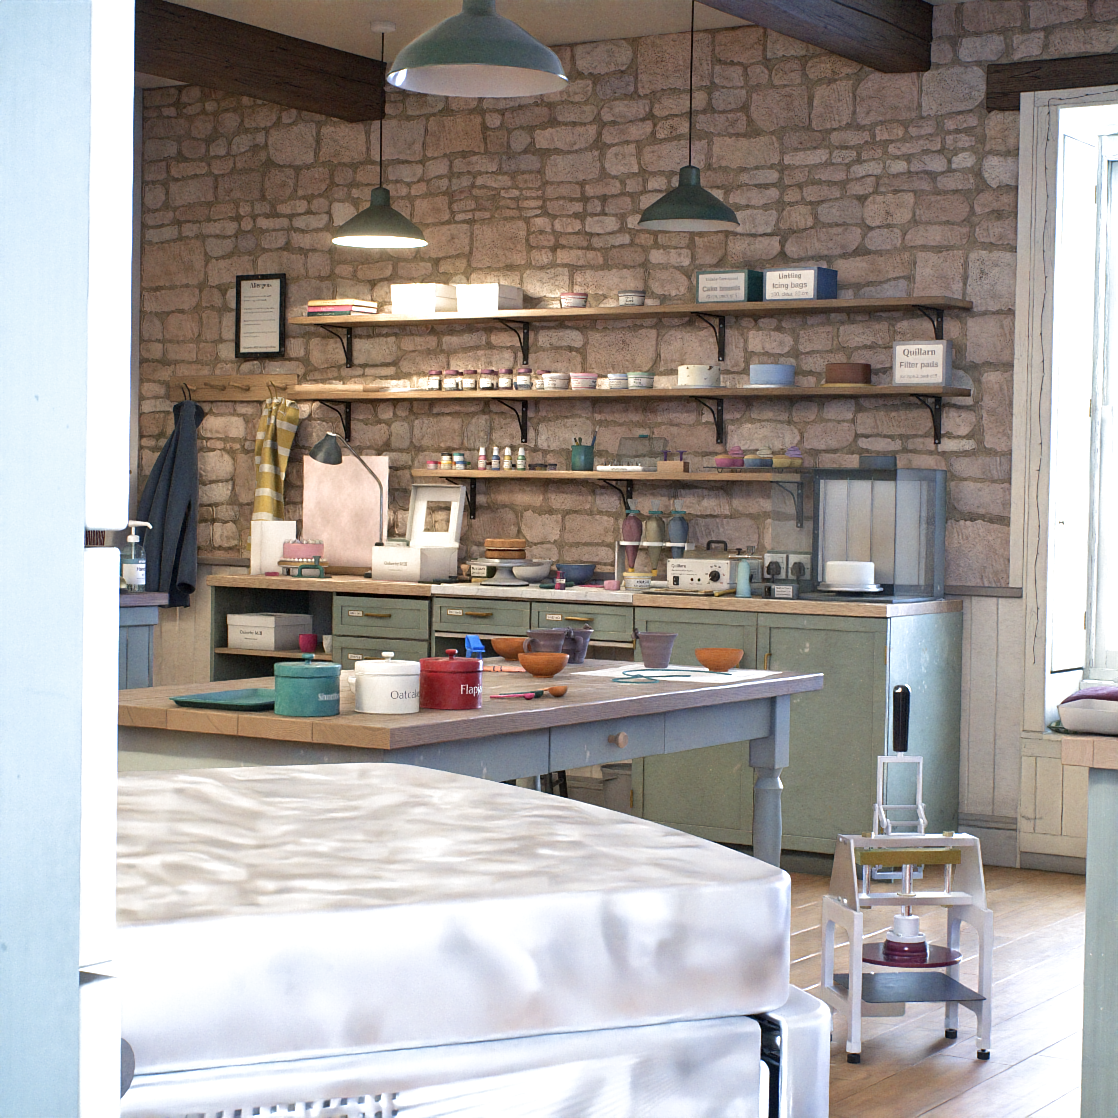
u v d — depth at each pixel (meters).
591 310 8.495
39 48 0.633
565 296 8.616
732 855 1.667
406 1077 1.432
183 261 9.883
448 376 9.164
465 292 8.824
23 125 0.629
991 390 7.945
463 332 9.119
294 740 4.350
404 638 8.453
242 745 4.514
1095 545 8.080
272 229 9.630
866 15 7.595
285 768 2.143
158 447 9.983
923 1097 4.795
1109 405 8.125
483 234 9.063
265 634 8.859
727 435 8.499
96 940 0.667
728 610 8.388
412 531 8.961
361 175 9.370
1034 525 7.790
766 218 8.396
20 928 0.637
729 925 1.551
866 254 8.182
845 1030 5.390
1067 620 7.948
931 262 8.055
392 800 1.933
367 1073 1.421
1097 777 3.287
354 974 1.430
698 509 8.562
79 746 0.654
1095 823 3.290
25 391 0.632
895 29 7.787
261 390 9.624
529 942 1.484
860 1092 4.827
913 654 7.573
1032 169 7.778
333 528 9.276
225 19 8.474
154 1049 1.374
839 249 8.240
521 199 8.968
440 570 8.741
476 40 5.013
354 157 9.393
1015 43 7.882
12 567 0.630
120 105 0.664
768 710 5.663
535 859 1.632
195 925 1.384
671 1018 1.534
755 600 7.643
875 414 8.175
